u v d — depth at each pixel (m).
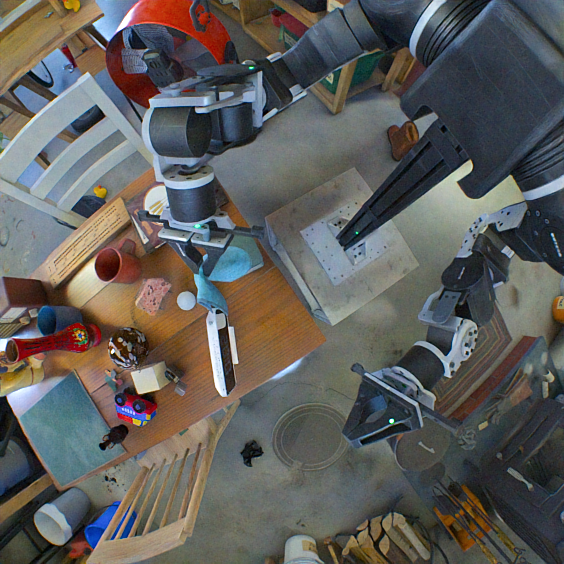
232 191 1.367
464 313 0.304
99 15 0.733
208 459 0.671
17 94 1.521
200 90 0.220
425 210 1.352
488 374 1.245
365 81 1.371
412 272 1.315
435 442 0.928
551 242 0.167
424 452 0.924
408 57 1.229
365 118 1.418
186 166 0.247
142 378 0.490
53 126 0.458
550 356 1.083
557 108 0.104
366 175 1.374
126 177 1.387
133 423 0.498
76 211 0.994
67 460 0.514
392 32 0.195
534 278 1.305
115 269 0.560
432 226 1.342
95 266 0.484
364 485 1.185
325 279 0.841
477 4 0.121
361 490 1.182
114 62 0.921
